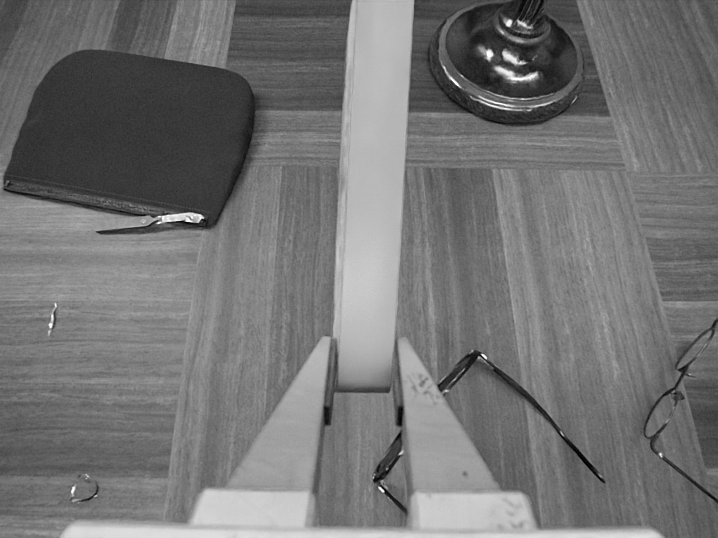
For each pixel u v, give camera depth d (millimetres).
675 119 511
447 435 117
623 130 502
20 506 343
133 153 448
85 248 428
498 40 484
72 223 438
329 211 451
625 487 361
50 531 337
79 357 388
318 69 523
